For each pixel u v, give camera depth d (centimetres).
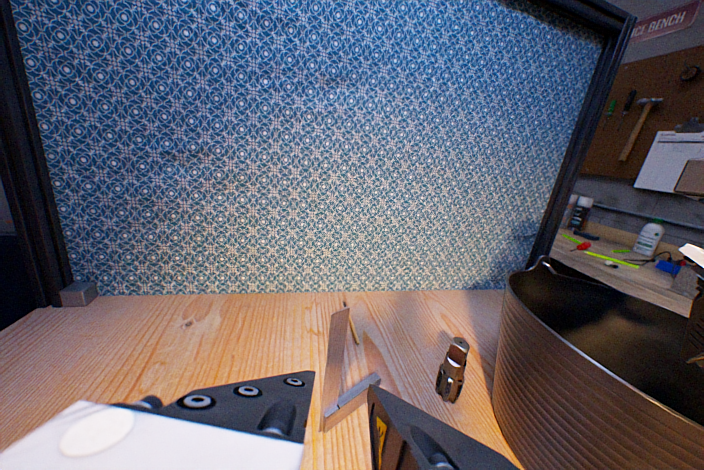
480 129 66.9
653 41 129.3
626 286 80.5
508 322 37.6
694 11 115.8
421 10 54.1
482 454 6.2
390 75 56.6
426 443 6.4
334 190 61.3
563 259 100.1
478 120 65.9
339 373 34.6
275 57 49.7
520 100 67.4
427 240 73.5
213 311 55.4
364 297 70.1
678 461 21.5
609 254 108.9
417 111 60.8
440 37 56.9
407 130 61.6
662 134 121.8
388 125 59.9
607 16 62.3
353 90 55.4
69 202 48.0
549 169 77.6
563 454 29.1
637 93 132.5
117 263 53.5
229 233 57.8
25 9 39.1
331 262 67.2
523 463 34.6
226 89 49.2
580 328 47.5
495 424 40.9
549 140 74.2
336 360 33.2
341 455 33.4
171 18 43.9
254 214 58.0
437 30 56.3
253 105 51.2
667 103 121.3
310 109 54.3
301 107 53.7
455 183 70.0
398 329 59.4
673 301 70.3
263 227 59.4
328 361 32.1
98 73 43.5
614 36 67.2
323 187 60.3
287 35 49.1
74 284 51.5
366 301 68.4
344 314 31.4
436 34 56.5
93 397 35.4
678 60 118.5
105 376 38.4
